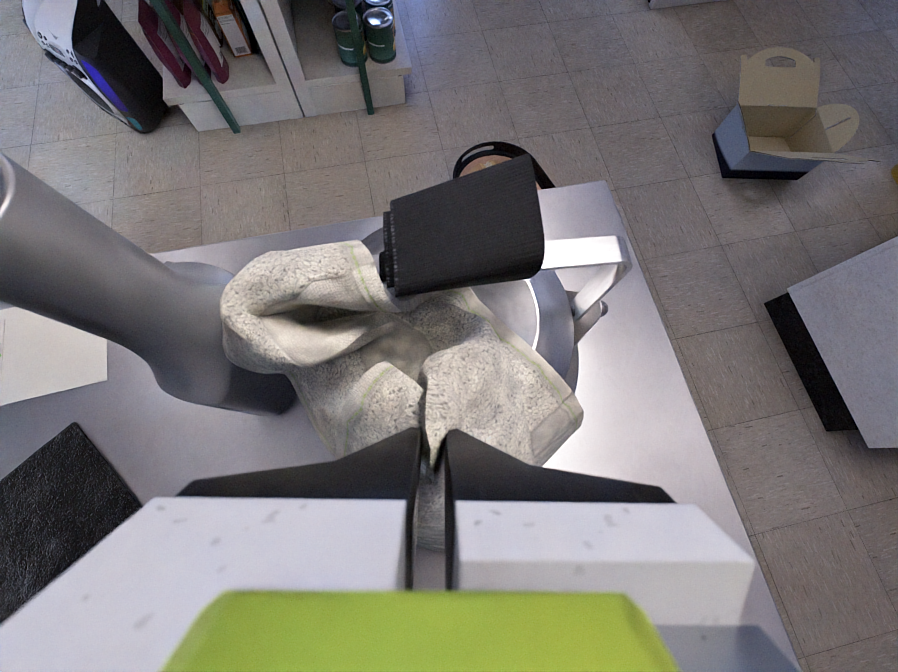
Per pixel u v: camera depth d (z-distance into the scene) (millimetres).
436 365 115
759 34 1620
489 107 1458
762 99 1322
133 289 121
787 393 1158
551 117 1452
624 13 1634
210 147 1365
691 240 1309
